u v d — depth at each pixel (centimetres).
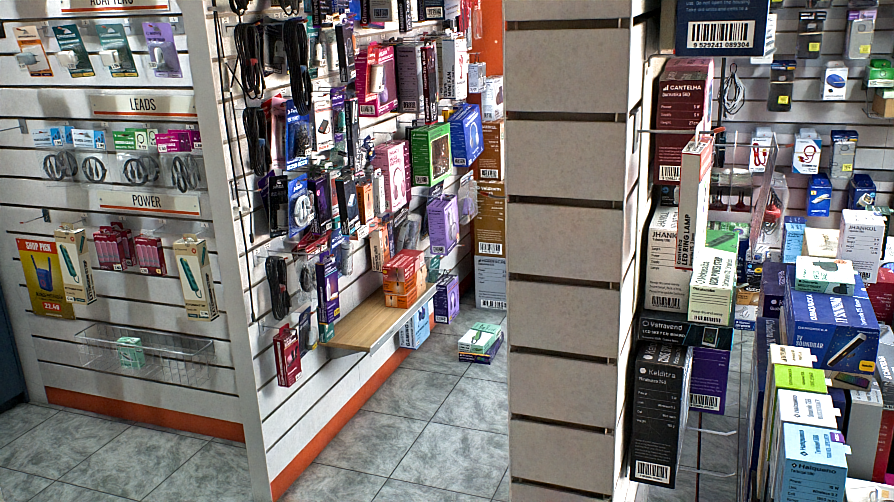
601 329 91.9
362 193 237.9
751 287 314.9
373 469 238.0
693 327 100.2
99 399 274.2
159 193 232.5
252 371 208.1
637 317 105.9
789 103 322.3
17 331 278.2
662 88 99.5
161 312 248.7
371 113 244.9
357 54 238.9
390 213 282.5
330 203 215.2
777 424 130.4
